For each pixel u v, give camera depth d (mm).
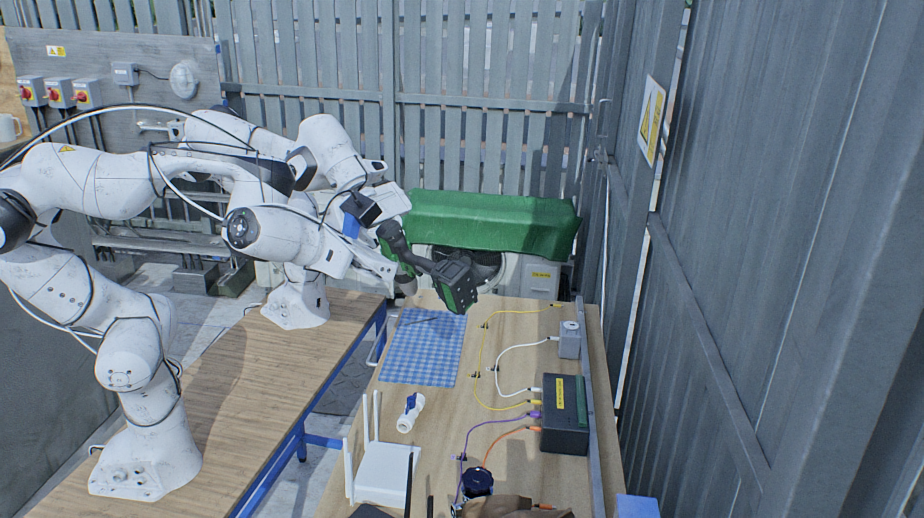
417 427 1535
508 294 3429
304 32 3496
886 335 603
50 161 1001
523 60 3413
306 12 3449
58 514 1253
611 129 2794
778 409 962
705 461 1291
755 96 1187
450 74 3493
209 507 1282
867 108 779
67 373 2171
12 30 3297
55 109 3458
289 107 3691
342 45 3500
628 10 2580
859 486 726
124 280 3811
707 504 1255
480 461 1438
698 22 1657
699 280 1445
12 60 3368
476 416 1580
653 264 1963
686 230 1598
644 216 1954
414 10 3374
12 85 3603
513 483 1381
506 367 1775
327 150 1327
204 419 1522
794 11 1030
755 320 1085
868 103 777
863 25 806
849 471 675
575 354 1810
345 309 2017
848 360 619
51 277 1100
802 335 903
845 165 821
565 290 3596
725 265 1270
